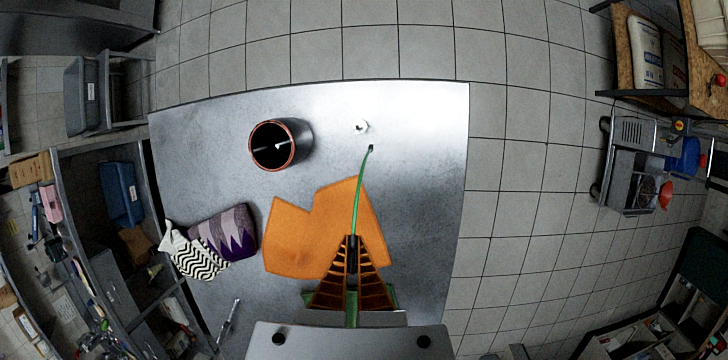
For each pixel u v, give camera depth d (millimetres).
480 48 1043
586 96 990
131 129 1483
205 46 1219
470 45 1047
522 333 1527
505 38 1001
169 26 1195
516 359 1407
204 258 459
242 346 610
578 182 1143
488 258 1371
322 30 1128
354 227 174
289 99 380
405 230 418
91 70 825
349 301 453
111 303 912
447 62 1095
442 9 1010
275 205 438
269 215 447
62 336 715
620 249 1198
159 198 1622
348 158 395
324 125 385
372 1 1047
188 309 1635
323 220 423
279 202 435
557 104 1046
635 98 741
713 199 731
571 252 1275
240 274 509
